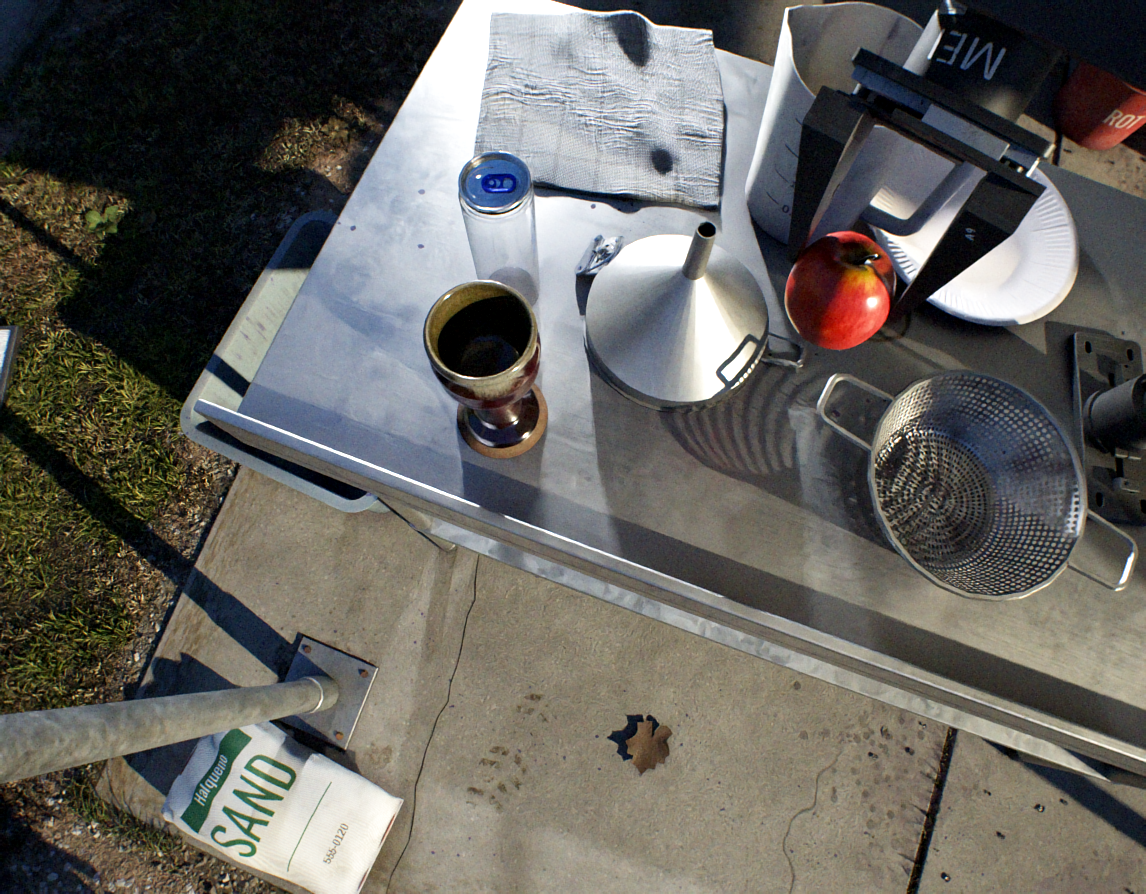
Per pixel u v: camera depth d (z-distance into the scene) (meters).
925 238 0.647
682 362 0.559
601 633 1.388
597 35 0.707
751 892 1.263
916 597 0.559
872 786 1.313
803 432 0.595
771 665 1.374
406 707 1.348
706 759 1.327
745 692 1.360
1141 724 0.532
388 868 1.270
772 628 0.495
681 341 0.550
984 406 0.603
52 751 0.563
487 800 1.305
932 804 1.308
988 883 1.264
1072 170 1.695
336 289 0.627
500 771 1.319
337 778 1.232
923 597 0.559
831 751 1.331
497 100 0.683
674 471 0.585
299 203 1.642
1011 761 1.324
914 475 0.585
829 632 0.552
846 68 0.561
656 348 0.558
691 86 0.688
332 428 0.593
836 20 0.516
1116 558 0.568
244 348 1.330
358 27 1.779
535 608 1.400
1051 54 0.272
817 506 0.579
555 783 1.314
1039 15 0.212
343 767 1.264
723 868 1.275
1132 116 1.571
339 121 1.694
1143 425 0.531
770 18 1.810
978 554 0.566
